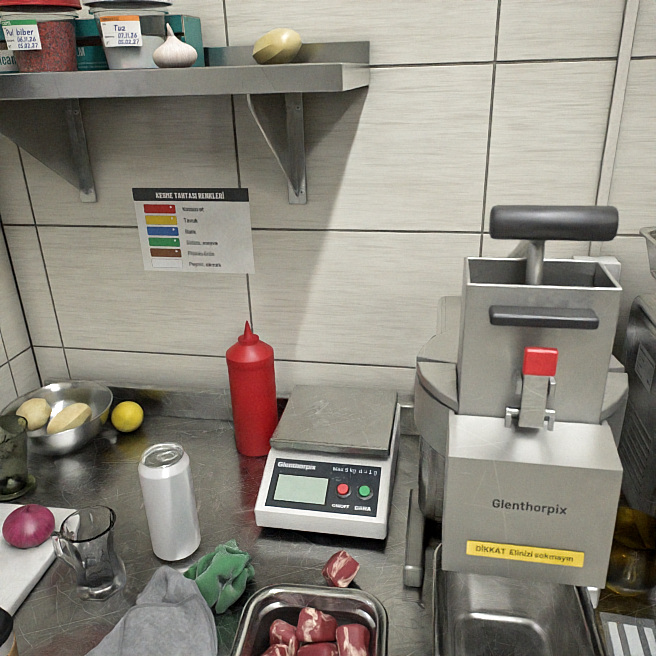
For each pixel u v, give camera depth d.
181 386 1.151
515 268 0.606
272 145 0.822
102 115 0.995
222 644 0.697
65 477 0.997
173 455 0.786
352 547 0.832
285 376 1.130
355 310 1.050
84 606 0.753
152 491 0.765
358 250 1.006
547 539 0.553
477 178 0.926
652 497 0.762
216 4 0.896
